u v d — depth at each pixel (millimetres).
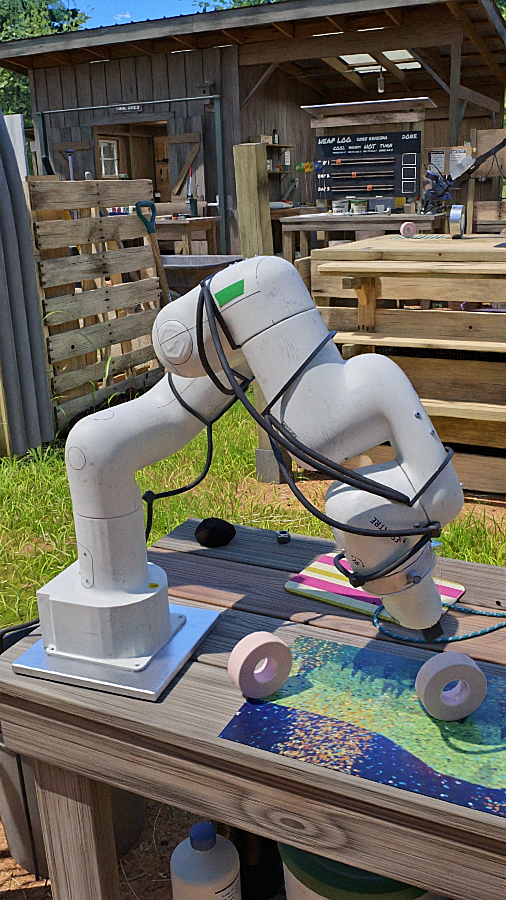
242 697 892
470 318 2931
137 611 927
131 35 9780
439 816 727
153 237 4401
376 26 9145
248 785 827
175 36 9660
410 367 3084
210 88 10063
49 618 958
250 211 2913
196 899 1060
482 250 2870
